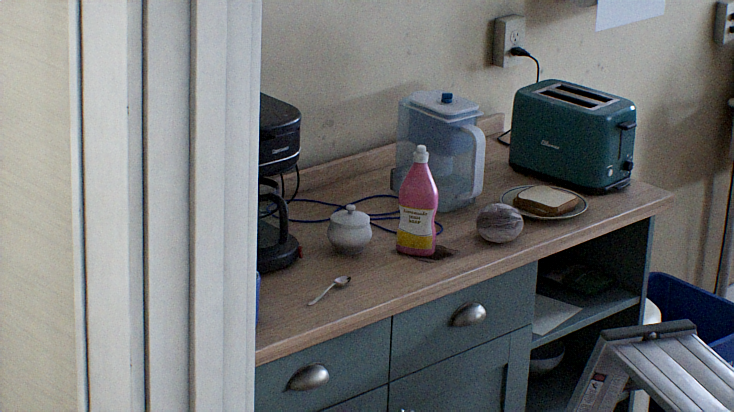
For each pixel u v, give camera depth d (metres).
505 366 3.680
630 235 3.974
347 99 3.884
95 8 1.562
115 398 1.690
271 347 3.119
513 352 3.673
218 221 1.656
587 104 3.872
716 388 3.265
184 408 1.714
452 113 3.642
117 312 1.651
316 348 3.237
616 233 4.004
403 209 3.481
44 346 1.805
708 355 3.393
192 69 1.586
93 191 1.633
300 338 3.166
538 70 4.134
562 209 3.714
